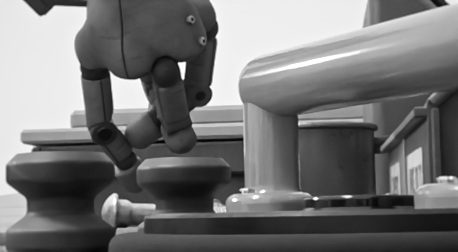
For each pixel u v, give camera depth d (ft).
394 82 1.068
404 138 2.004
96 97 2.567
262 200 1.233
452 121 1.560
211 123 4.817
